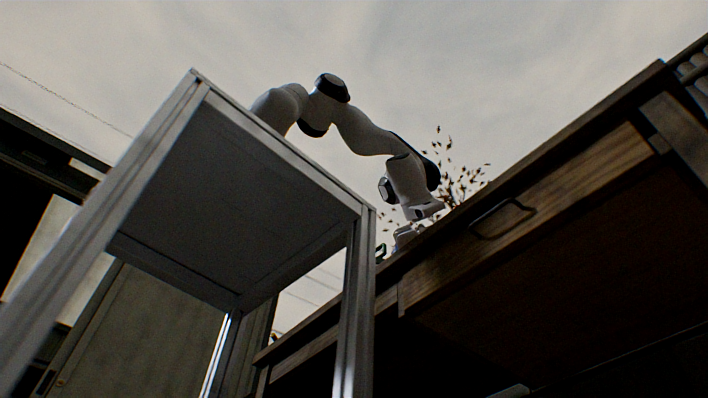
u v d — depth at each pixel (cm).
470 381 128.9
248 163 80.8
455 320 92.3
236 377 234.0
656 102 67.9
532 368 104.3
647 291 84.1
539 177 80.4
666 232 73.7
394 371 131.1
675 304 86.4
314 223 90.4
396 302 96.3
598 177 69.8
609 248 76.6
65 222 269.2
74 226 43.1
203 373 223.9
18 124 222.3
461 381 131.5
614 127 72.6
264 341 256.5
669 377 108.3
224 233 93.2
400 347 122.2
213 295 101.9
